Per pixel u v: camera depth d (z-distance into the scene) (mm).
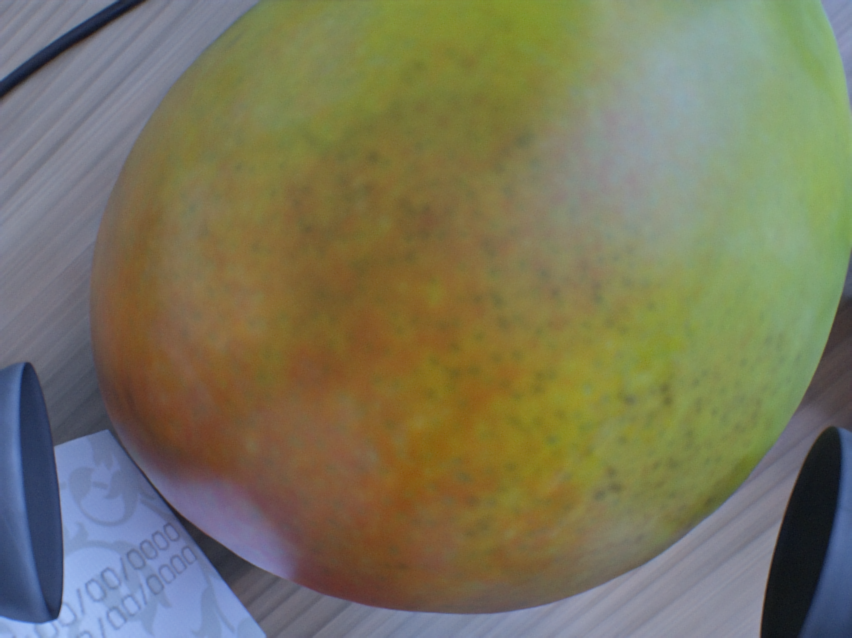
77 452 146
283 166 78
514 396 74
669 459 84
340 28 82
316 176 77
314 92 80
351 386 75
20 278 200
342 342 74
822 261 88
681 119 75
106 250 98
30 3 196
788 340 87
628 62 75
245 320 78
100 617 125
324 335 75
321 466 78
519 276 73
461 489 77
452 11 78
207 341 81
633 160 74
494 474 77
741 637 186
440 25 78
